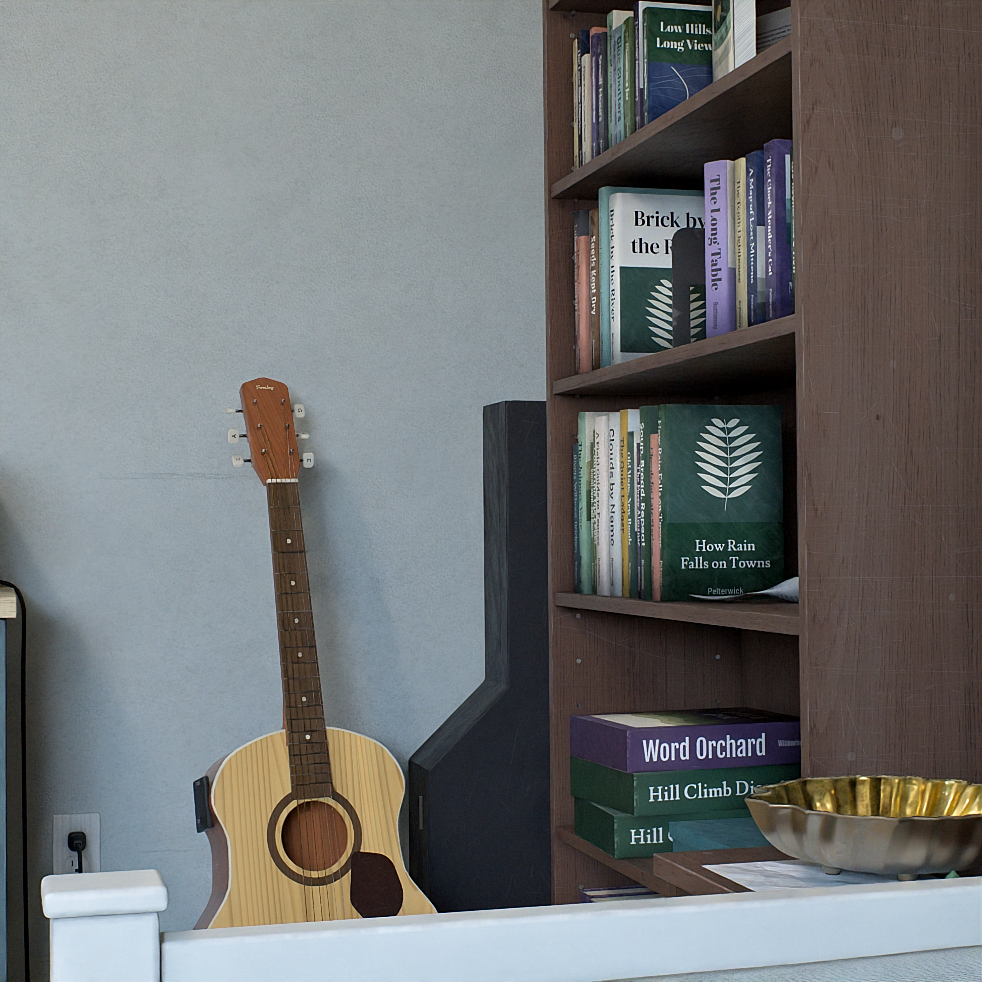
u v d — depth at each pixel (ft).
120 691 8.843
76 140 8.851
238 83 9.074
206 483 8.982
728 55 7.066
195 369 8.981
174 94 8.986
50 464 8.779
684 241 7.270
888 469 5.745
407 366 9.274
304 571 8.261
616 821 7.401
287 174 9.130
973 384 5.835
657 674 8.396
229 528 9.007
